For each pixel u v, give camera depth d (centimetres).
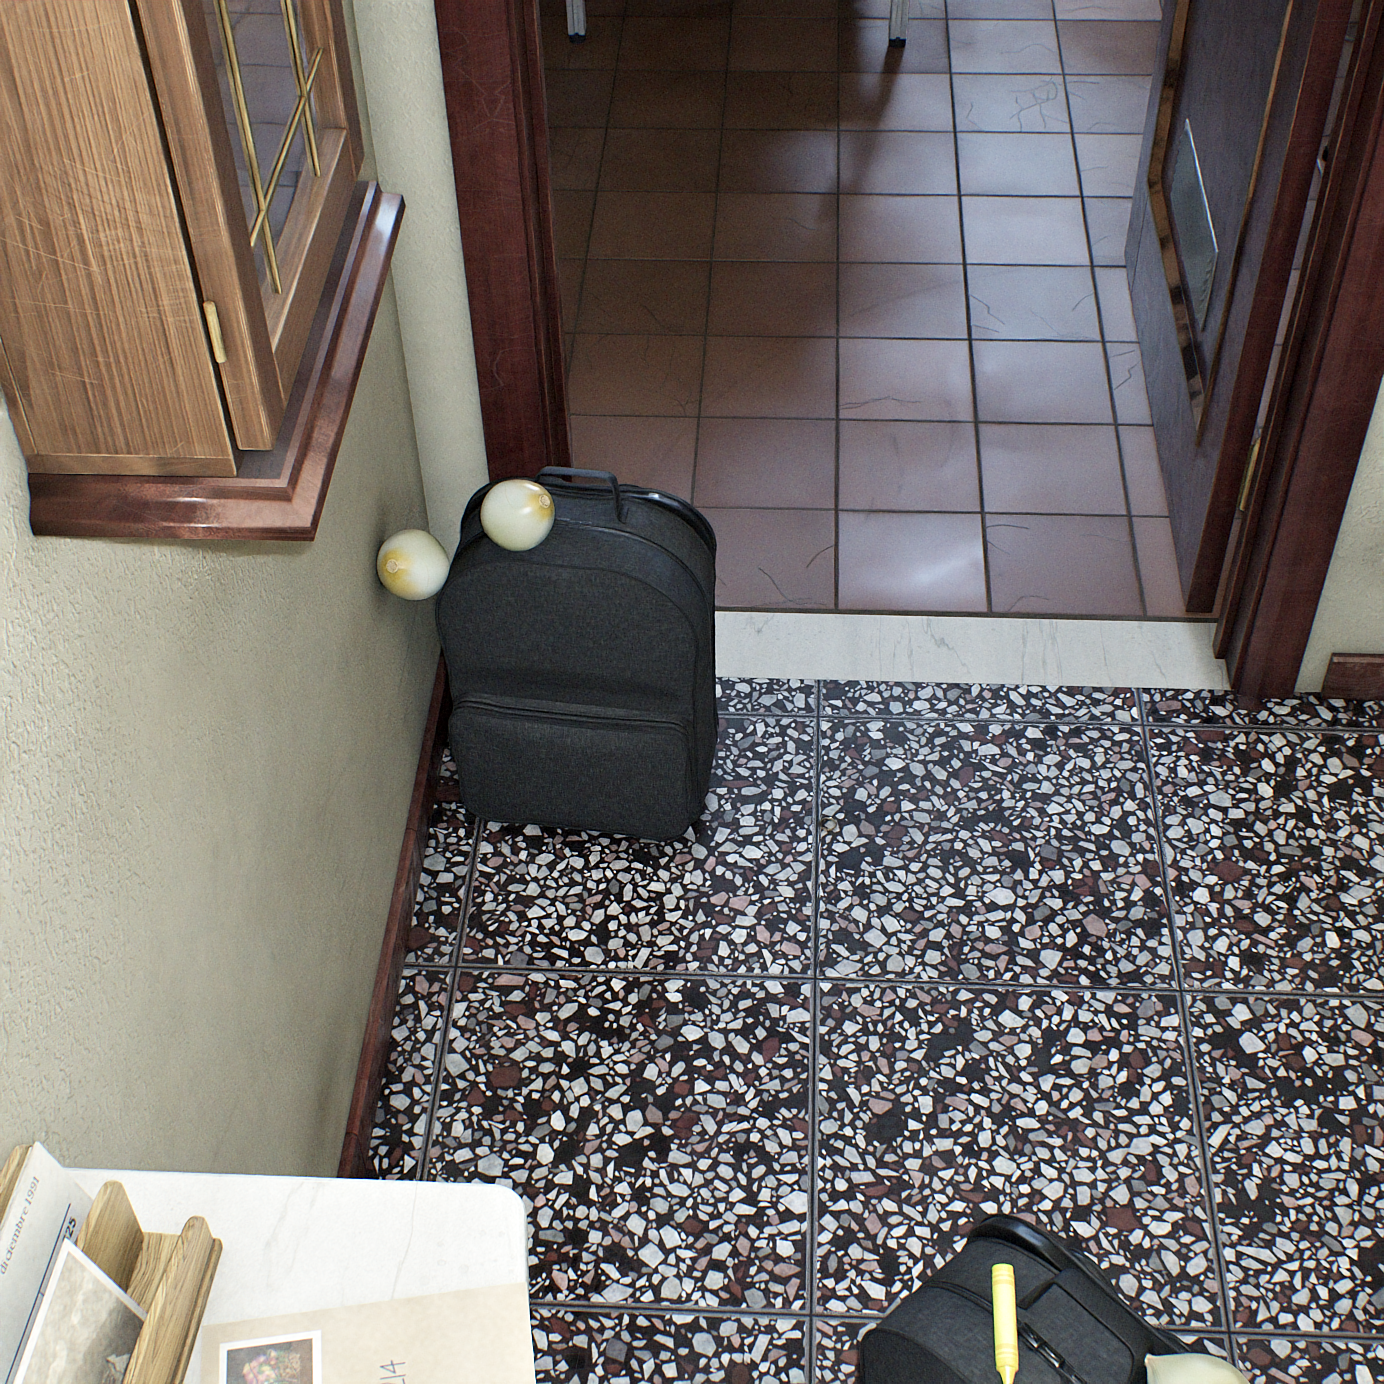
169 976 143.0
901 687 254.1
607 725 224.0
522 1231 113.4
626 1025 219.2
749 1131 209.6
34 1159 105.2
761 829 238.2
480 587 214.9
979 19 374.0
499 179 204.3
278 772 172.2
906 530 274.7
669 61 365.0
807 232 325.6
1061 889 231.1
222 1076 157.3
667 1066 215.4
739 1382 190.6
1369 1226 200.8
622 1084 213.9
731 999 221.3
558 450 237.2
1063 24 371.9
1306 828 236.8
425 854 236.5
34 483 114.0
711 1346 193.2
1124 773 243.3
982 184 334.6
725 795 242.0
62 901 121.5
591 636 216.3
